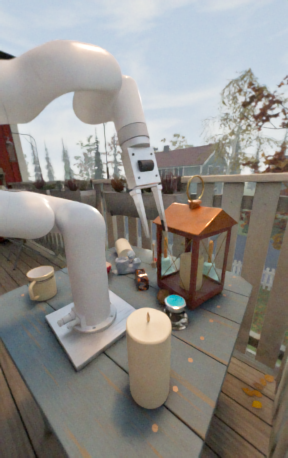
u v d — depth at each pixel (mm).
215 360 382
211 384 338
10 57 2584
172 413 302
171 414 298
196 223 464
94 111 365
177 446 262
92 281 416
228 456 726
